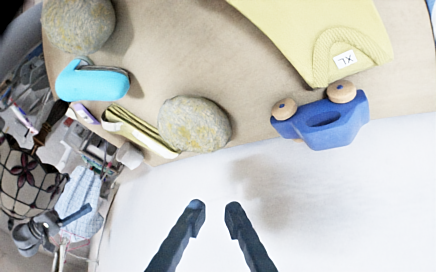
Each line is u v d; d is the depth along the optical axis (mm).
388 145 155
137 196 610
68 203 579
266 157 274
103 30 74
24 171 63
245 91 187
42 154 1085
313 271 142
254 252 116
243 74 163
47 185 106
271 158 266
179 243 113
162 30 113
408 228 100
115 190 1061
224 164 333
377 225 126
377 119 179
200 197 326
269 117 222
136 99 226
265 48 128
